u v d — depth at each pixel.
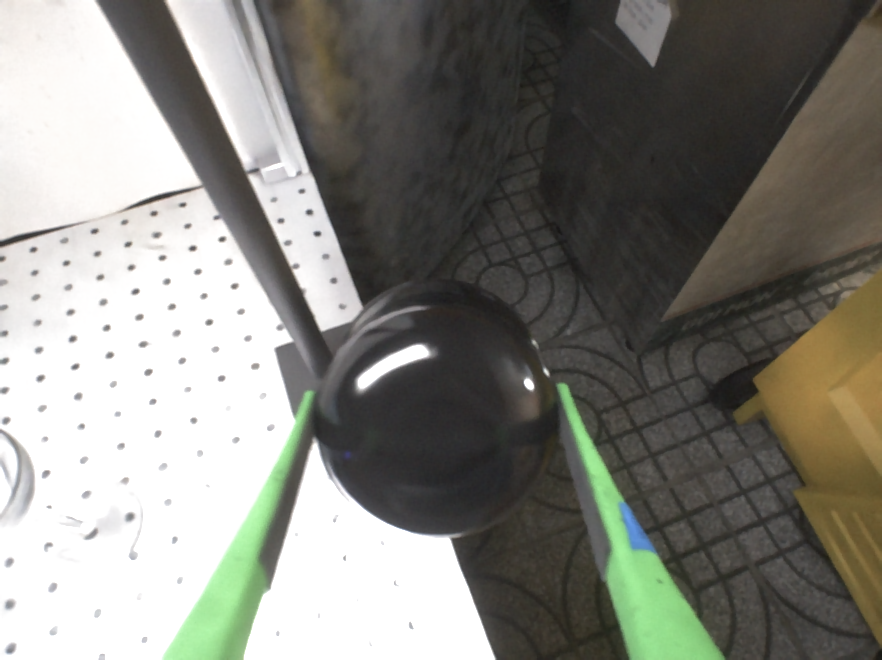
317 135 0.834
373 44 0.791
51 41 0.362
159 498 0.369
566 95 1.149
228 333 0.425
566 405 0.198
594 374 1.327
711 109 0.777
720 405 1.205
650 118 0.913
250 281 0.446
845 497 0.898
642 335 1.181
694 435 1.253
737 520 1.167
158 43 0.167
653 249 1.032
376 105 0.873
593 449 0.176
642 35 0.861
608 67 0.976
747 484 1.200
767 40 0.656
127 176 0.464
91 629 0.334
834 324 0.851
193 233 0.470
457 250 1.505
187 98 0.185
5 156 0.409
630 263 1.129
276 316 0.431
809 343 0.913
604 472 0.167
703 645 0.120
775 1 0.630
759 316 1.389
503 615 1.095
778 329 1.371
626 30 0.893
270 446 0.383
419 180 1.113
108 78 0.392
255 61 0.396
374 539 0.353
